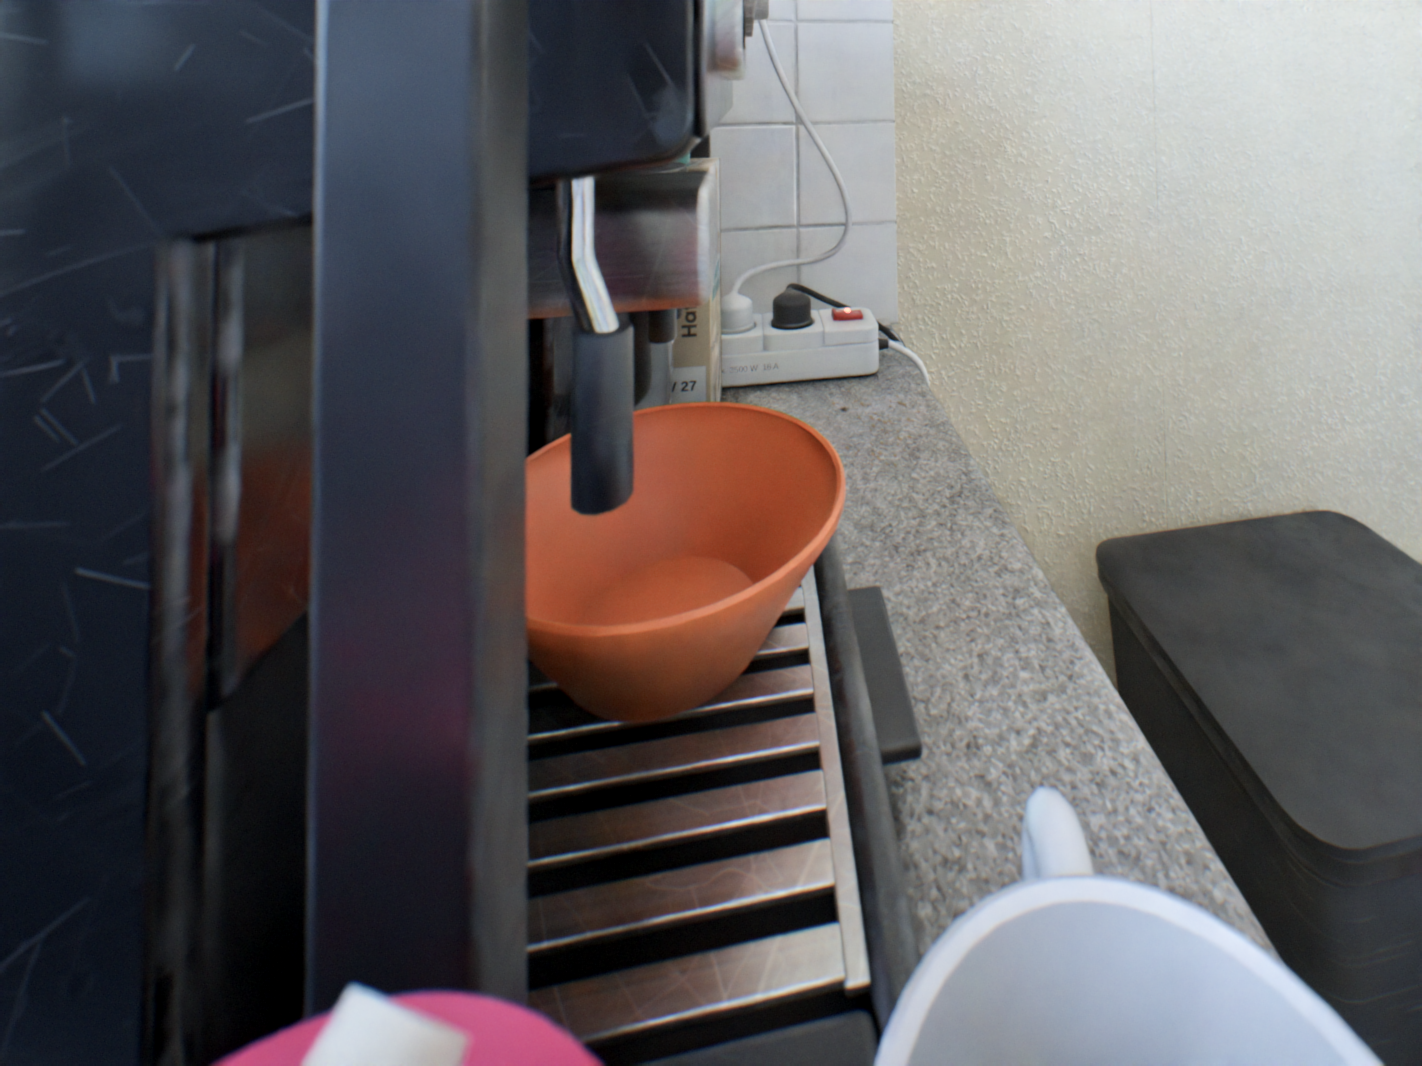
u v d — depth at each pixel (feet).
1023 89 2.325
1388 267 2.543
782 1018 0.508
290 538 0.447
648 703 0.620
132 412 0.349
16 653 0.338
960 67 2.296
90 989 0.338
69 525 0.343
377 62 0.275
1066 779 0.750
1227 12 2.468
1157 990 0.375
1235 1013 0.357
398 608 0.269
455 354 0.276
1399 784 1.418
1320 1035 0.329
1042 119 2.332
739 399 1.683
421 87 0.277
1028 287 2.302
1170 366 2.379
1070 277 2.329
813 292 2.104
